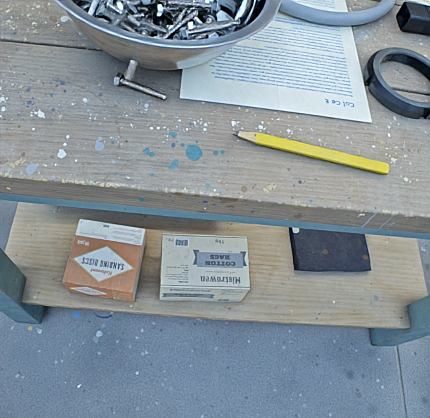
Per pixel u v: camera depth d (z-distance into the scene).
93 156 0.378
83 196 0.386
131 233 0.978
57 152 0.375
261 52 0.470
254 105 0.430
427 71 0.487
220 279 0.922
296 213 0.399
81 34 0.449
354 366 1.201
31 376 1.076
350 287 1.082
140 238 0.975
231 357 1.171
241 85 0.441
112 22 0.414
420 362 1.231
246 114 0.425
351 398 1.157
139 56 0.364
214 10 0.445
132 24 0.430
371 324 1.041
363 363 1.209
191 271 0.922
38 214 1.064
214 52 0.377
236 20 0.429
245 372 1.156
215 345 1.182
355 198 0.394
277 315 1.022
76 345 1.131
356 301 1.066
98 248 0.950
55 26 0.451
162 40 0.332
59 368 1.096
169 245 0.945
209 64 0.449
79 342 1.136
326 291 1.069
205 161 0.391
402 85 0.479
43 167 0.366
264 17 0.375
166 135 0.399
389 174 0.414
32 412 1.036
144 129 0.399
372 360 1.216
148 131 0.399
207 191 0.376
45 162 0.368
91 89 0.415
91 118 0.398
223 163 0.393
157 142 0.394
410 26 0.520
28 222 1.050
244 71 0.451
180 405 1.094
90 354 1.125
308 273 1.086
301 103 0.440
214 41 0.344
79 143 0.383
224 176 0.386
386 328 1.060
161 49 0.350
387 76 0.483
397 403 1.164
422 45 0.523
